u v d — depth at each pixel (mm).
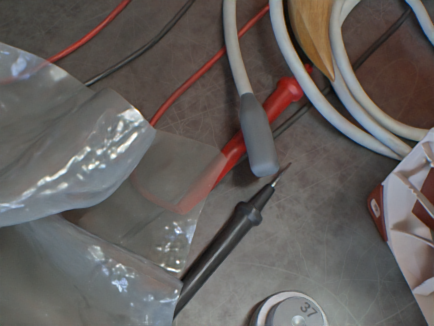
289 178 403
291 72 417
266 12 423
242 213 384
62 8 419
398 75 421
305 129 410
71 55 412
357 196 403
